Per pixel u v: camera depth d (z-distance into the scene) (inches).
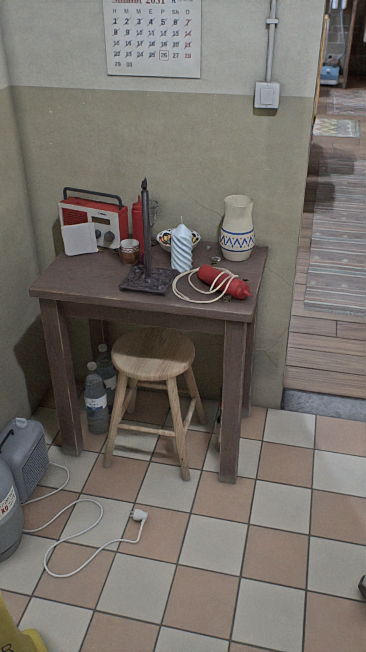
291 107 70.69
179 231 72.42
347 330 115.68
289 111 70.98
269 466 85.81
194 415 95.16
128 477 84.23
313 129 219.64
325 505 79.81
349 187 182.18
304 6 64.76
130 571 71.63
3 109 76.03
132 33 70.08
